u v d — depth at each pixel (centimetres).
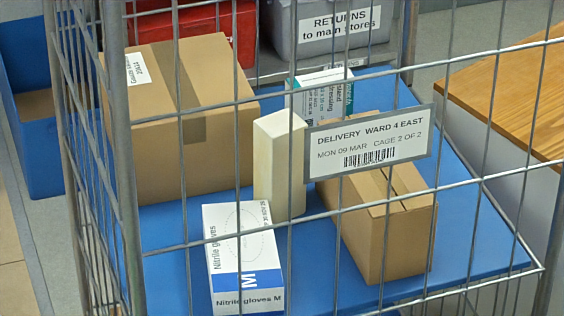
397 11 470.0
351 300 225.3
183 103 238.8
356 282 228.9
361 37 424.6
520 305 310.3
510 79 304.9
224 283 218.6
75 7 207.0
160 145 237.0
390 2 419.5
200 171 243.7
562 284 294.0
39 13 420.5
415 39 425.5
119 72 175.7
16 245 372.6
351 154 200.5
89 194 244.1
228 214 232.8
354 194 225.2
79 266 288.6
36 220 381.5
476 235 239.1
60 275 362.9
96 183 250.0
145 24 395.2
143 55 251.4
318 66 418.9
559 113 294.4
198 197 247.0
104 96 254.0
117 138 183.3
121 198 190.8
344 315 325.9
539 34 320.8
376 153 202.2
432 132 203.6
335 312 222.4
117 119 180.9
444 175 253.0
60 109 260.8
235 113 188.3
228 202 235.5
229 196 247.3
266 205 234.9
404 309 353.8
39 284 359.5
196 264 232.2
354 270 231.4
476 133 298.1
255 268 221.7
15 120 382.3
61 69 245.3
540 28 468.5
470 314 329.2
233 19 178.1
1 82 414.1
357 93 274.6
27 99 425.8
